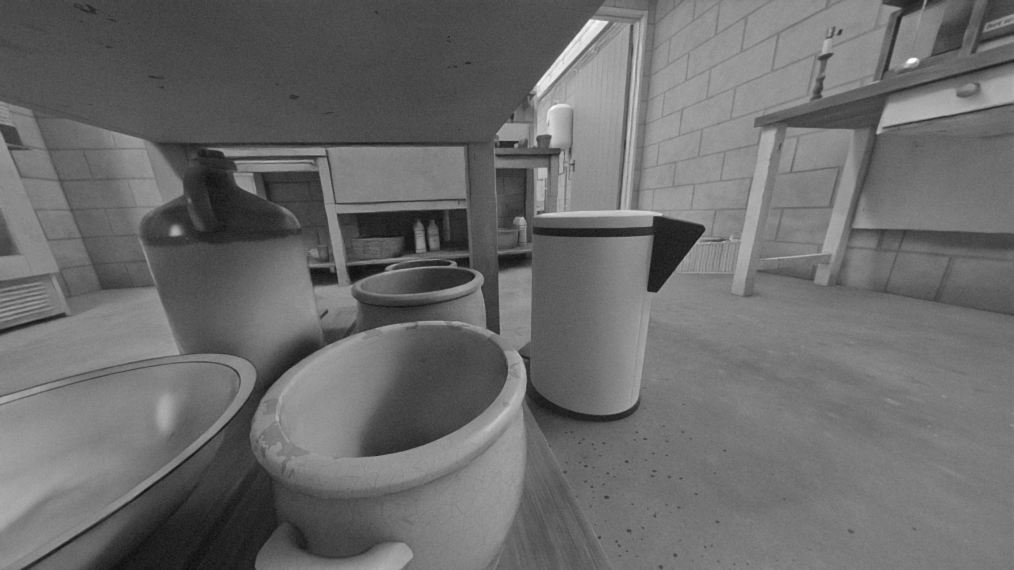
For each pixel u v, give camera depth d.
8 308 1.217
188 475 0.204
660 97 2.351
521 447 0.158
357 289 0.328
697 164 2.086
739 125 1.783
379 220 2.298
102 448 0.277
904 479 0.424
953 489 0.405
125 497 0.157
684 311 1.144
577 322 0.532
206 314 0.337
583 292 0.513
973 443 0.479
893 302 1.143
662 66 2.303
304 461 0.109
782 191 1.596
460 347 0.242
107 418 0.287
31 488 0.243
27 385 0.792
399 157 1.681
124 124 0.433
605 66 2.779
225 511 0.228
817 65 1.405
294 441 0.173
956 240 1.069
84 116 0.394
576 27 0.254
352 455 0.226
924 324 0.935
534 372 0.656
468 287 0.325
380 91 0.366
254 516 0.218
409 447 0.261
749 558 0.339
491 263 0.733
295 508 0.116
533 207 2.526
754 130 1.704
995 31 0.943
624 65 2.523
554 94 4.184
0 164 1.210
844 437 0.505
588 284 0.506
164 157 0.547
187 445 0.286
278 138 0.549
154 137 0.504
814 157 1.450
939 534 0.352
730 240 1.699
